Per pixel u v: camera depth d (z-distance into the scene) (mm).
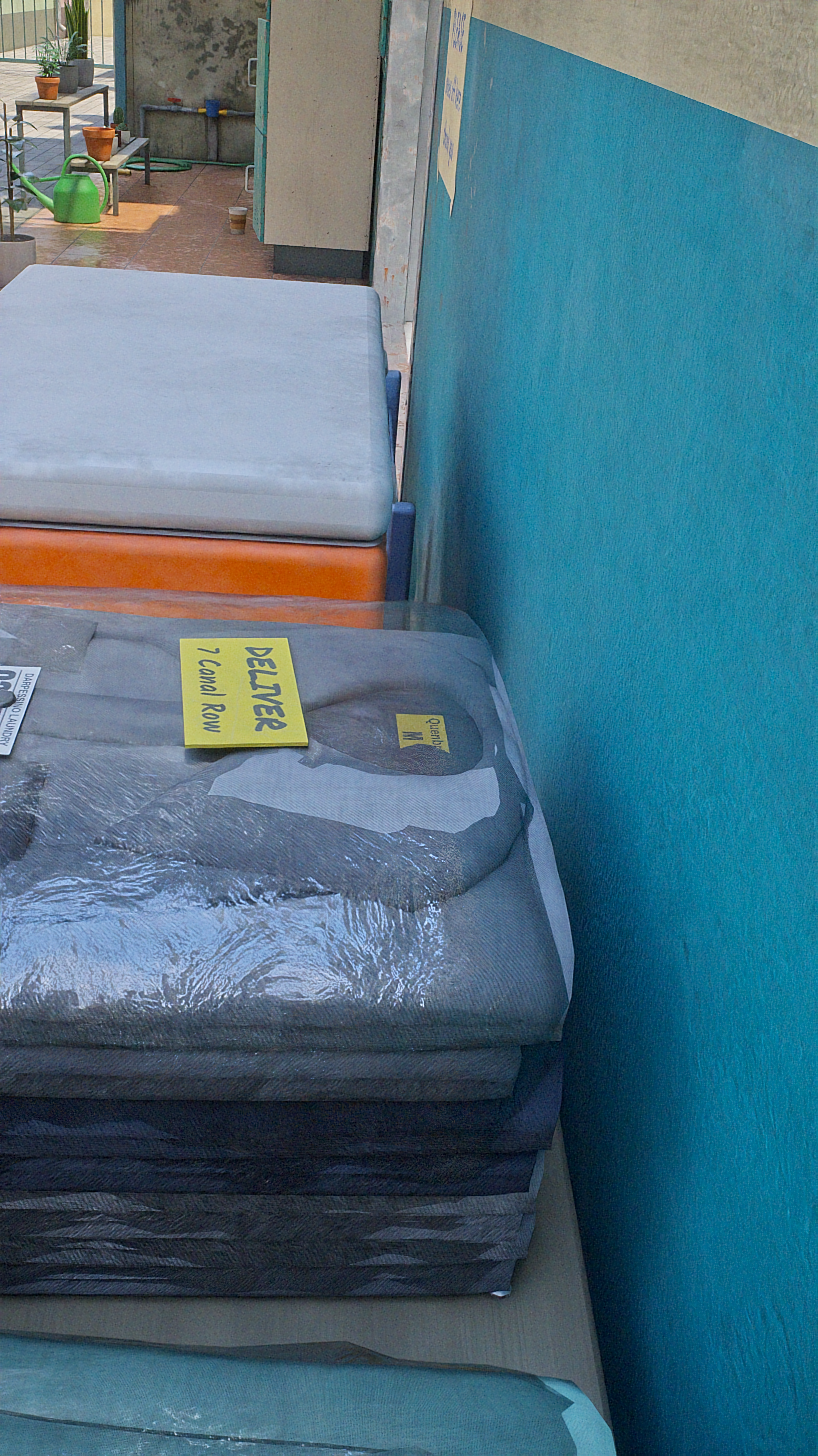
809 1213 289
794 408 327
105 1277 388
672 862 417
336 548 764
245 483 737
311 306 1092
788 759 319
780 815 323
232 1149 359
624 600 504
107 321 998
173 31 7735
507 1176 372
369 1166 367
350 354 966
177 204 6614
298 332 1012
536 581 716
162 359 916
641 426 489
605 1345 467
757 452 354
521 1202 380
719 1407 340
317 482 740
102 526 758
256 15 7705
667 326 457
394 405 1919
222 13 7693
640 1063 443
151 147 8076
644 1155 430
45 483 732
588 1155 513
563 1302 405
